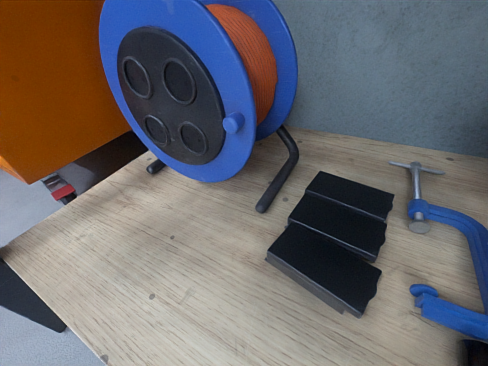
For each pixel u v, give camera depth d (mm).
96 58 562
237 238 301
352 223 274
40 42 465
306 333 212
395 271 249
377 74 441
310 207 300
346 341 205
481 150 432
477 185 337
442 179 353
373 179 366
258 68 270
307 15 439
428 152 409
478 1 327
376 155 415
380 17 389
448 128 437
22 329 425
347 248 256
